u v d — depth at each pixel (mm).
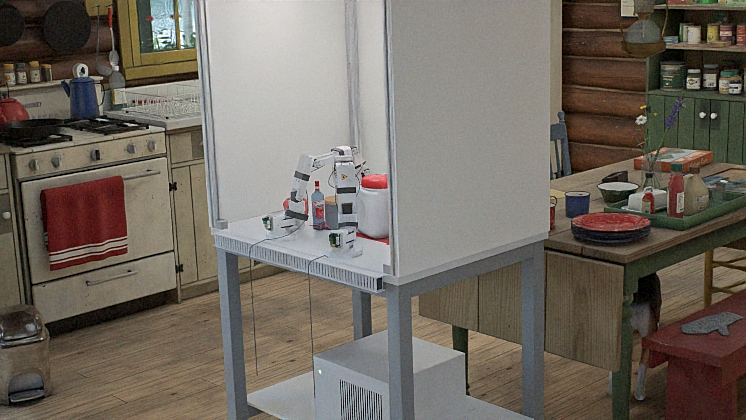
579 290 3609
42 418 4309
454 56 3060
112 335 5207
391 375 3151
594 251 3584
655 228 3798
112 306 5421
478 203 3217
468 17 3076
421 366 3431
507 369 4629
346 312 5411
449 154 3103
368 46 3904
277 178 3819
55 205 4946
